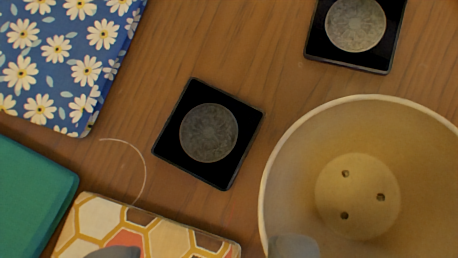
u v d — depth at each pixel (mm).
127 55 257
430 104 234
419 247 197
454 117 231
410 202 215
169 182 241
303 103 241
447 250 181
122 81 255
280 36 249
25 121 256
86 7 251
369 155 227
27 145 254
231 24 254
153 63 255
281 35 249
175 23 258
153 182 242
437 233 192
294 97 242
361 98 168
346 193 226
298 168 206
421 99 234
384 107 177
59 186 233
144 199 241
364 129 206
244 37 252
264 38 250
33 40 250
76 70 245
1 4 255
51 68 247
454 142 168
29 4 254
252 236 231
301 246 98
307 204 218
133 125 249
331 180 228
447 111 232
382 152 220
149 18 260
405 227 212
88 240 226
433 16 242
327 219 224
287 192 199
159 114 249
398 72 238
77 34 249
